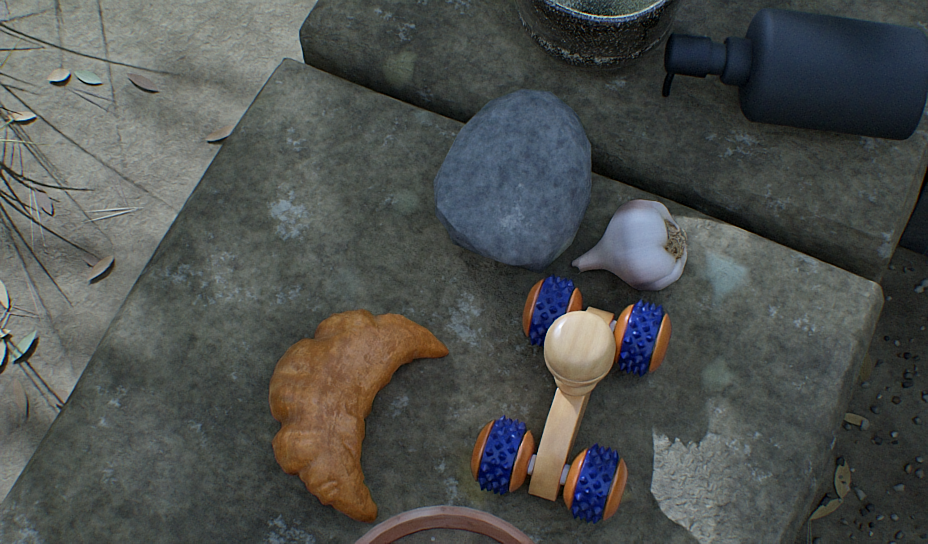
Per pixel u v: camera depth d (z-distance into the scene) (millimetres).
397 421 950
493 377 964
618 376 965
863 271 1041
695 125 1054
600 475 888
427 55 1082
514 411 953
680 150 1045
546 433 899
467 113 1082
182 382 962
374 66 1091
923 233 1796
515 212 957
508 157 966
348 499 897
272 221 1018
